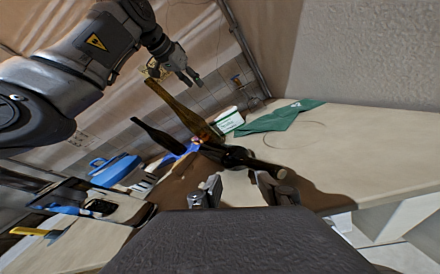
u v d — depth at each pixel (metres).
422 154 0.145
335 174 0.175
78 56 0.159
